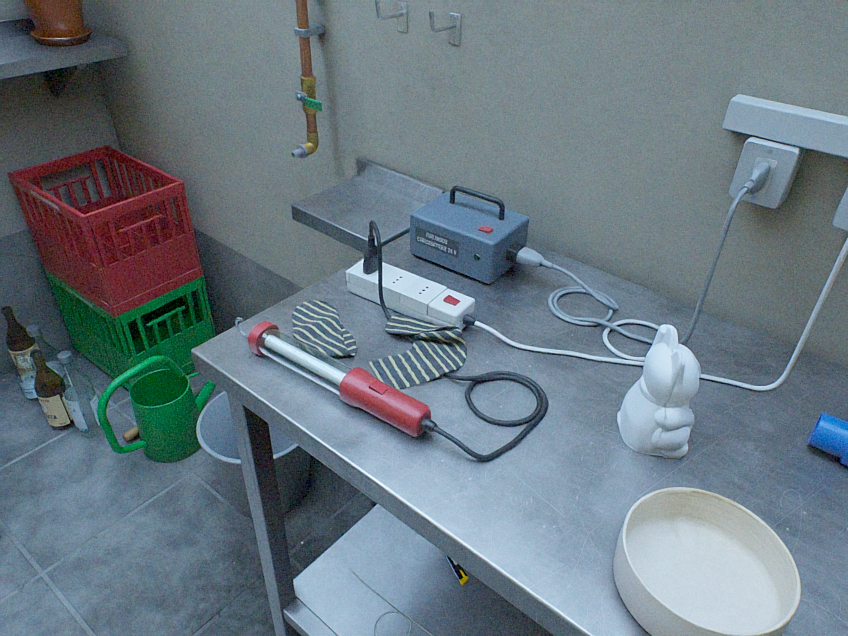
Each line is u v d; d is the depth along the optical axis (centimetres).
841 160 84.2
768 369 93.8
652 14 91.0
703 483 76.8
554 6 99.4
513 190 119.4
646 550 68.4
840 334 93.8
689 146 95.6
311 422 82.9
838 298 91.8
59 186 199.9
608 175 105.9
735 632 56.8
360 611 132.5
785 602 62.2
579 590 65.4
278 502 116.1
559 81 104.2
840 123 80.1
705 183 96.5
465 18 110.1
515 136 114.0
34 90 189.3
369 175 140.5
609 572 67.1
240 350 94.1
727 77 88.4
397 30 120.2
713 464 79.2
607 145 103.7
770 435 83.4
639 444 79.6
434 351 94.0
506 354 94.9
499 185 121.0
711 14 86.3
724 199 95.7
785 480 77.6
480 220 109.9
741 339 99.4
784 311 97.4
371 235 101.0
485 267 107.0
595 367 93.1
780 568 64.3
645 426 78.0
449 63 116.2
